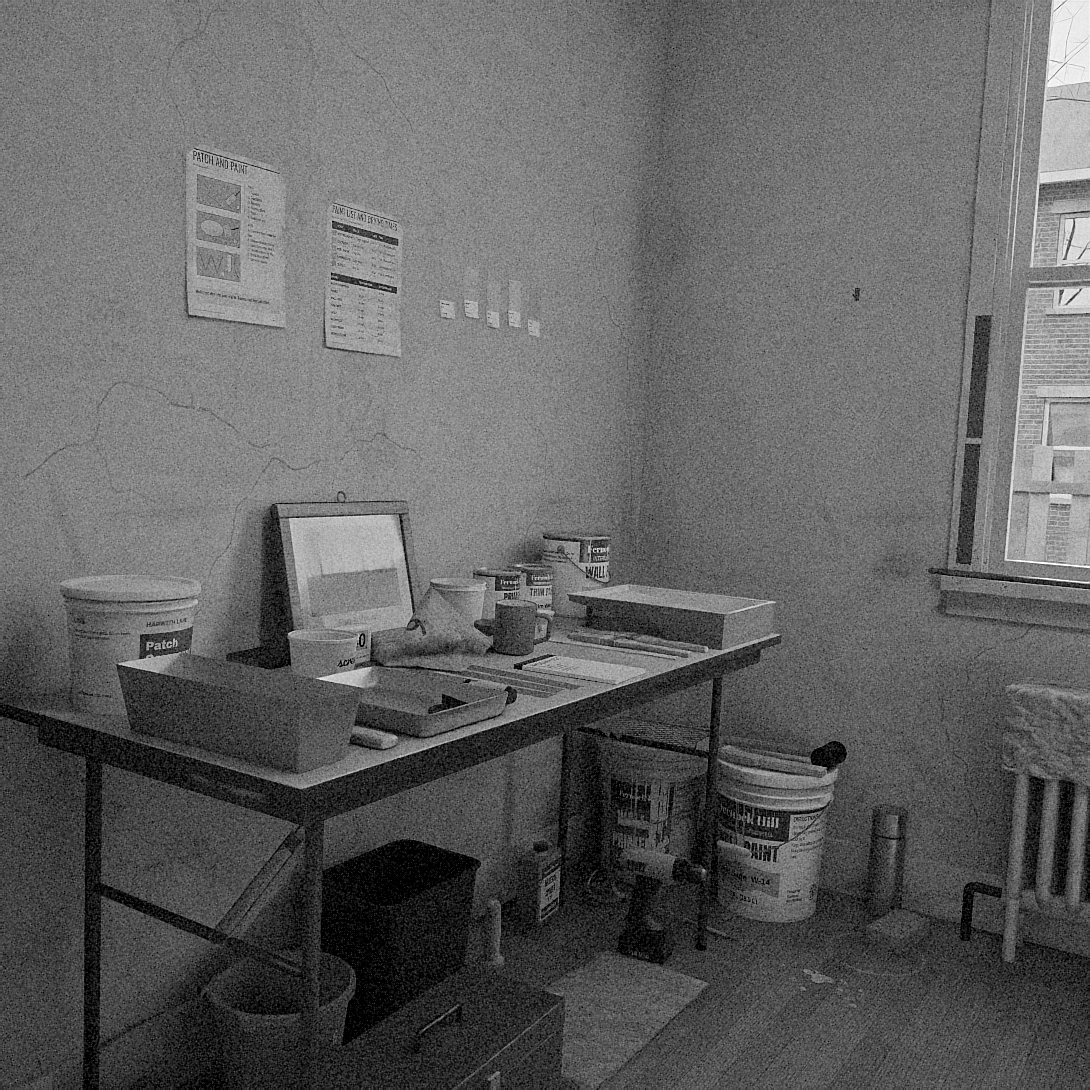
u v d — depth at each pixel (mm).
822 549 2887
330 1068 1646
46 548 1614
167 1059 1865
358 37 2064
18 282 1544
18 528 1574
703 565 3076
